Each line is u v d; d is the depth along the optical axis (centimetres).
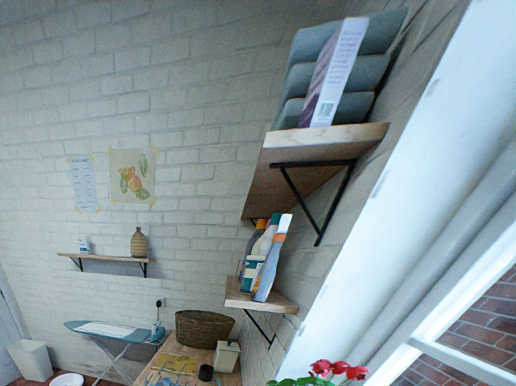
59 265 179.0
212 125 103.4
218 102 98.6
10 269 199.2
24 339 235.8
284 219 46.7
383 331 42.9
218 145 106.8
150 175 122.5
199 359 129.8
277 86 90.5
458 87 27.8
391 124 34.5
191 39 90.7
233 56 89.7
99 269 169.0
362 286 43.3
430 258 36.2
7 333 220.7
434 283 36.3
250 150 104.1
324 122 37.6
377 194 35.3
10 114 127.5
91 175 132.1
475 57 26.3
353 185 42.5
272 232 67.6
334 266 42.8
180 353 136.1
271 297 67.0
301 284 58.5
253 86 92.6
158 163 118.4
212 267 141.1
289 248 78.1
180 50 93.2
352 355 50.1
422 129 30.5
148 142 114.5
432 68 28.7
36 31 103.8
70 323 185.3
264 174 53.4
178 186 121.6
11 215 166.1
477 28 25.3
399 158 32.6
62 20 99.1
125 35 95.8
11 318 220.5
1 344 216.4
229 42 88.0
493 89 27.1
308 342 53.4
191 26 88.7
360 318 46.7
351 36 32.1
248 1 81.3
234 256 133.2
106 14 93.9
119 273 165.6
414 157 32.1
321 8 77.6
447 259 34.2
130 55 98.6
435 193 33.4
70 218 152.5
